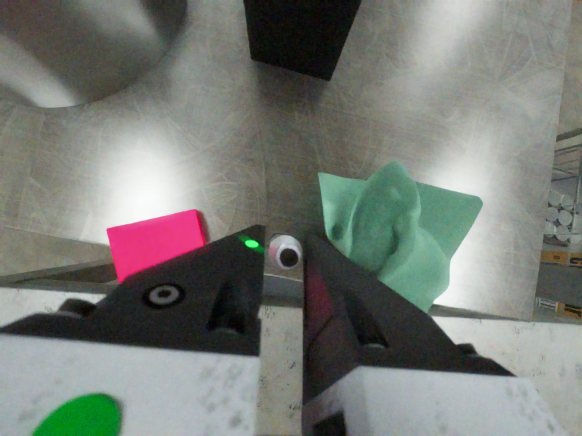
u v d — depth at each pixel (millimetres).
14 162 198
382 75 237
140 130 210
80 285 285
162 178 211
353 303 65
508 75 253
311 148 226
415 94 240
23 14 130
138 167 209
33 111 201
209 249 70
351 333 52
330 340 59
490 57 251
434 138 240
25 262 998
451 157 242
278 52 207
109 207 205
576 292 362
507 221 246
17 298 248
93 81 188
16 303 248
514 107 252
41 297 251
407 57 240
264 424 271
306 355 72
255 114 222
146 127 211
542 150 254
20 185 198
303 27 177
